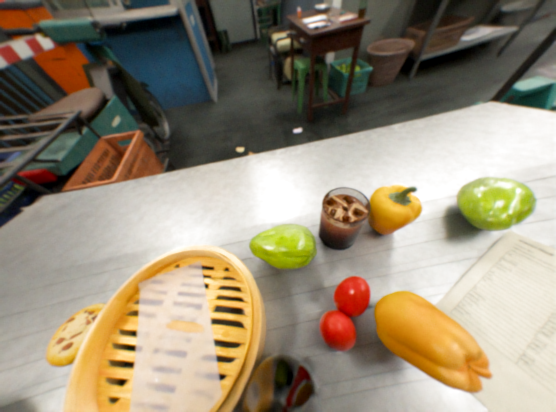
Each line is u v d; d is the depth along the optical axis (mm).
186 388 243
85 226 535
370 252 371
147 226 497
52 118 1050
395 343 239
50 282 418
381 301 268
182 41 2386
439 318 221
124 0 3097
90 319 340
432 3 2384
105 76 1461
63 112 1005
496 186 342
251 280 293
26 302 399
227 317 286
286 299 338
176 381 249
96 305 360
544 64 2236
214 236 438
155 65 2517
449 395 253
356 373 271
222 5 4141
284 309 329
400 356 239
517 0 2576
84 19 1317
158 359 265
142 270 318
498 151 509
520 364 264
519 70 1251
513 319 290
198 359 259
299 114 2341
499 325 287
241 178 599
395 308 246
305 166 595
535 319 289
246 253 402
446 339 205
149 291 324
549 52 2367
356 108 2261
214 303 300
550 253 339
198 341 271
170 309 302
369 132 698
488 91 2098
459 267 339
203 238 439
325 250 385
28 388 314
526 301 302
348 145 651
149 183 660
